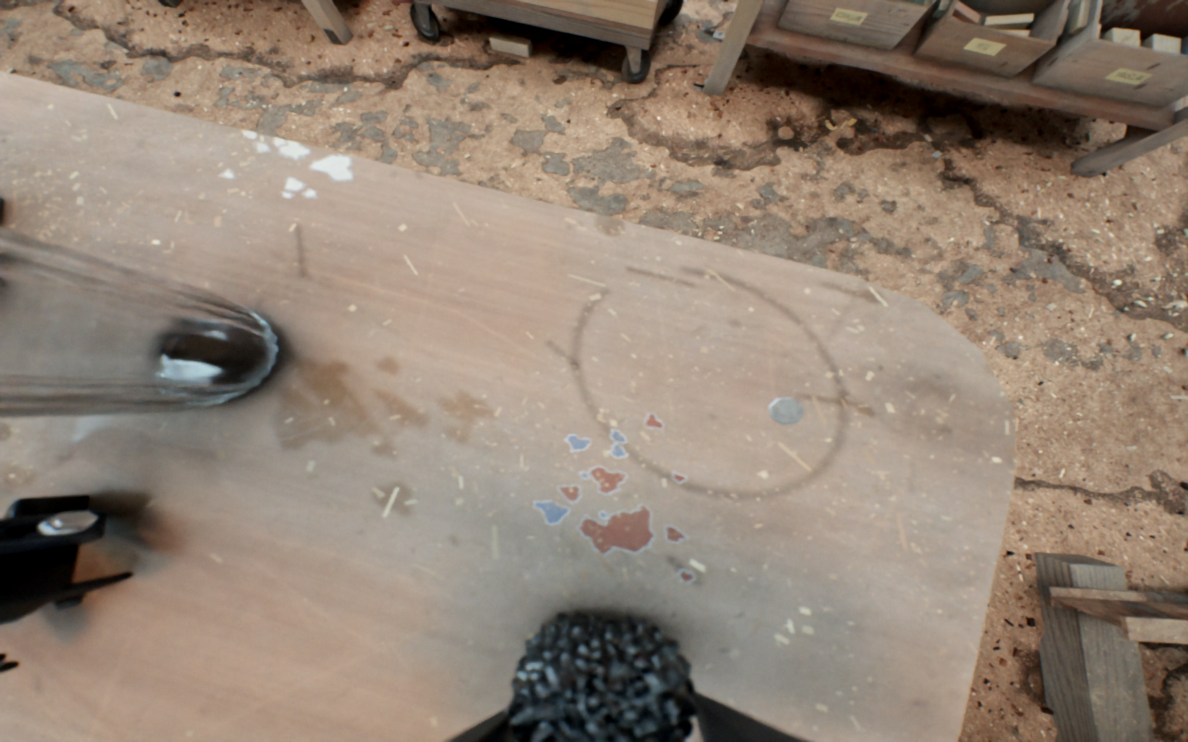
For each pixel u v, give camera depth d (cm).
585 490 11.3
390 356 12.1
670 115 101.7
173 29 107.2
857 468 11.4
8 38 107.7
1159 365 89.4
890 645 10.5
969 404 11.8
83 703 10.1
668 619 10.6
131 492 11.2
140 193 13.2
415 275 12.6
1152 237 95.6
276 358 12.0
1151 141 84.9
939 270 94.1
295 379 11.9
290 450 11.5
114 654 10.4
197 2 108.2
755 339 12.2
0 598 8.0
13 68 105.7
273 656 10.4
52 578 8.9
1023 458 85.0
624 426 11.6
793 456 11.5
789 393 11.9
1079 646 71.1
